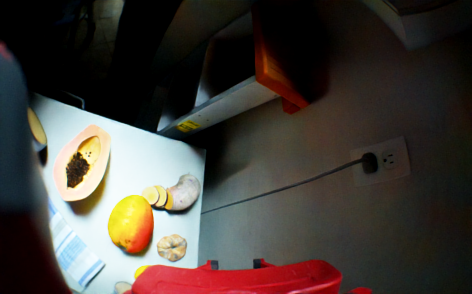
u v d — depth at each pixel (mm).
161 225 396
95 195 305
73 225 233
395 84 200
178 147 501
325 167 300
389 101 212
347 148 272
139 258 322
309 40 413
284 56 355
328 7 364
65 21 390
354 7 278
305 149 350
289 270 124
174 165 476
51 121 247
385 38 209
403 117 183
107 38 1093
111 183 343
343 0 311
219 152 639
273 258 318
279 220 346
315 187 305
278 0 459
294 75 348
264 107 503
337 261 208
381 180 190
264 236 362
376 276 122
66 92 300
